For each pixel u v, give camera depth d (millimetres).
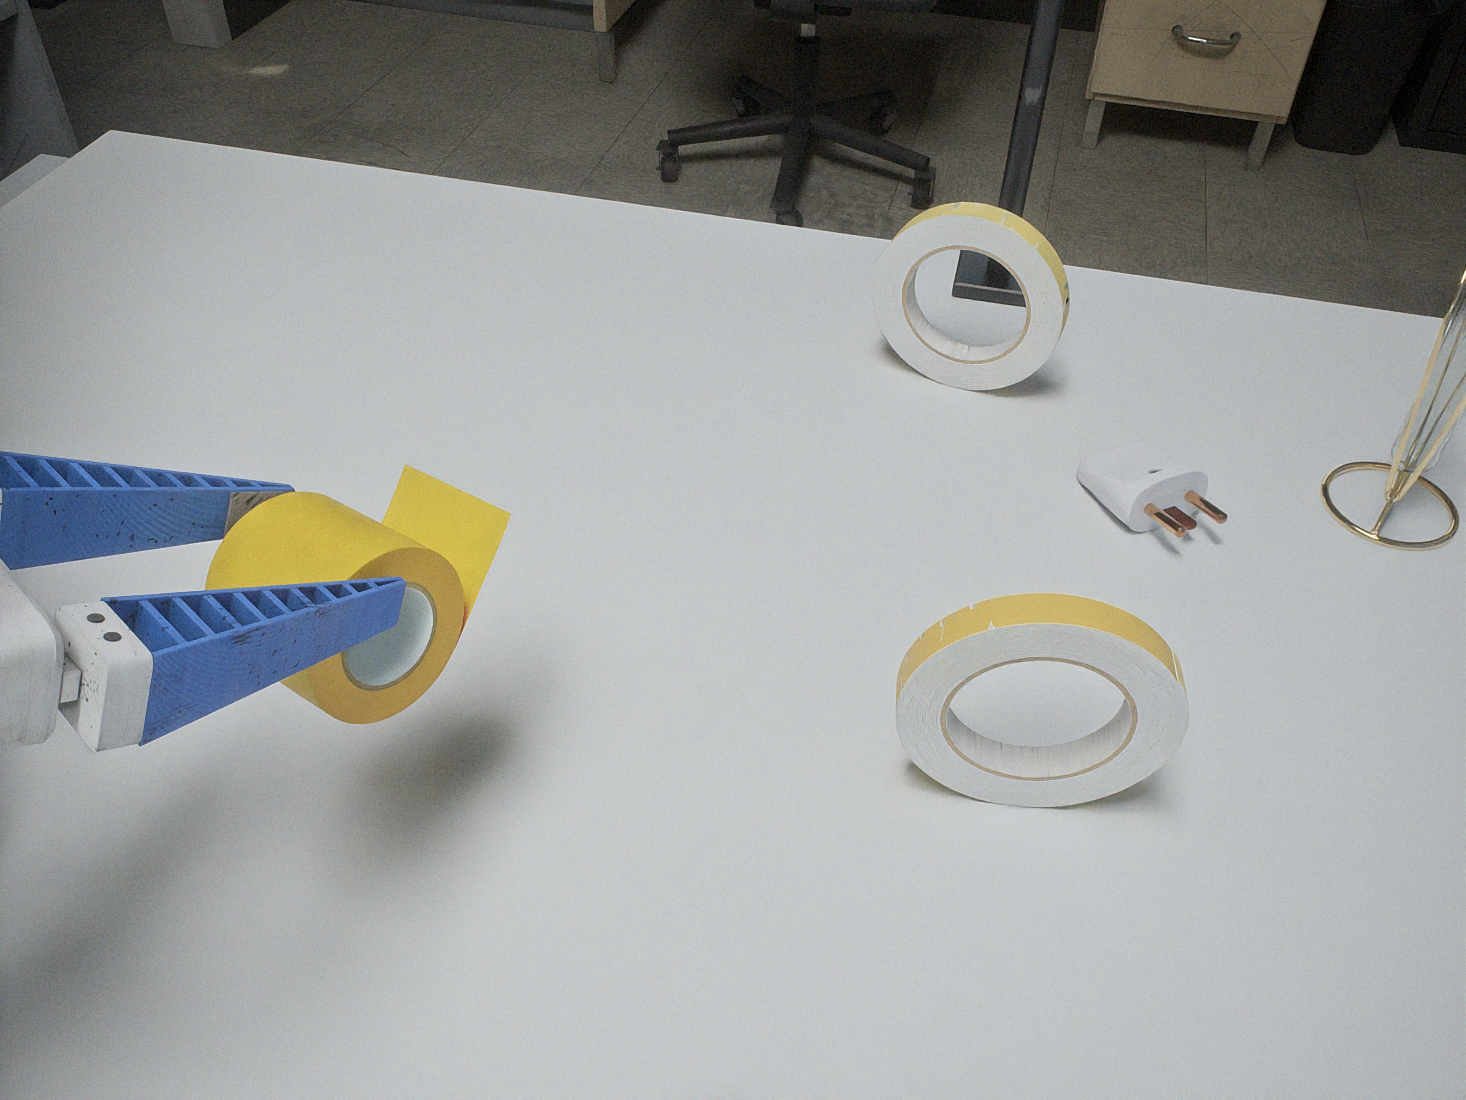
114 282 880
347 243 927
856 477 744
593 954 515
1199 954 522
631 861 548
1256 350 854
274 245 922
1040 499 734
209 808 562
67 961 507
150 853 545
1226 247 2403
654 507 720
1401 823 573
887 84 2921
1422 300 2280
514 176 2539
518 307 870
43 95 1943
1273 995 510
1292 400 813
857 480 742
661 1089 475
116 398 782
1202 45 2456
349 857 546
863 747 597
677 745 595
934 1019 499
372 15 3148
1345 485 751
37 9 3120
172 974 504
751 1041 490
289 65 2911
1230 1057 490
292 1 3203
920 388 812
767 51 3046
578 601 663
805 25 2379
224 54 2948
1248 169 2641
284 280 887
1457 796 585
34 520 409
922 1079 481
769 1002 502
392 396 791
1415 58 2561
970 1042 492
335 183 994
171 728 359
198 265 899
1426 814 577
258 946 514
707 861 549
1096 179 2596
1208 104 2526
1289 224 2477
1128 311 886
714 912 531
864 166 2612
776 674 629
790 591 673
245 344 828
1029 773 561
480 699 612
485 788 574
